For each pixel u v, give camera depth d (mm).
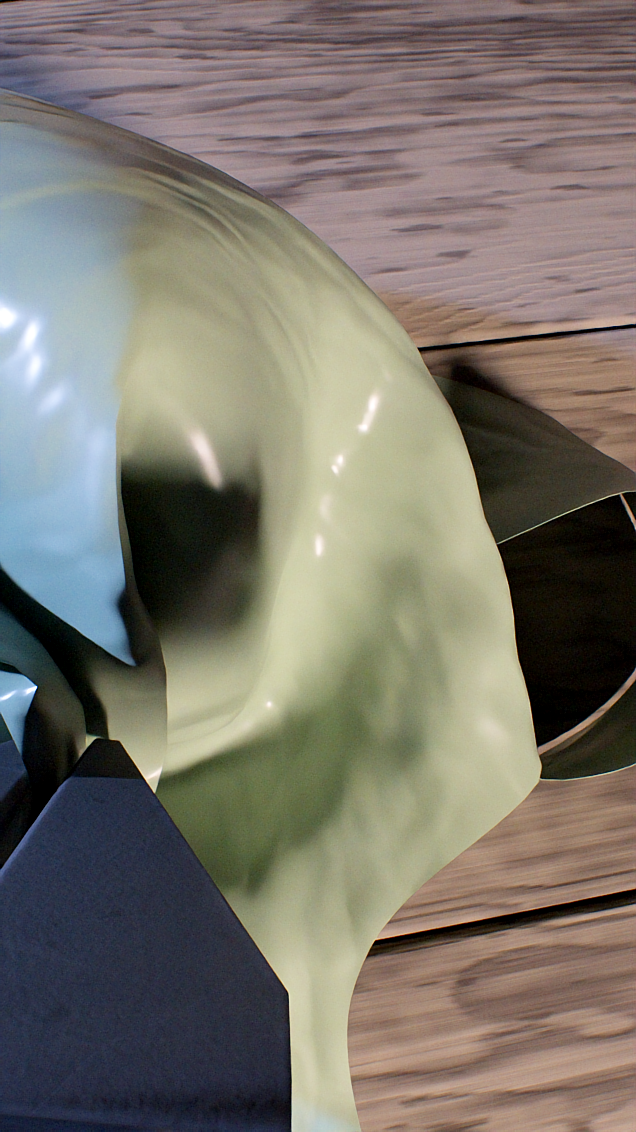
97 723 107
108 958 57
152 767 106
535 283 235
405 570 157
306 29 257
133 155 114
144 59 250
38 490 95
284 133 245
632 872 191
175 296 91
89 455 88
